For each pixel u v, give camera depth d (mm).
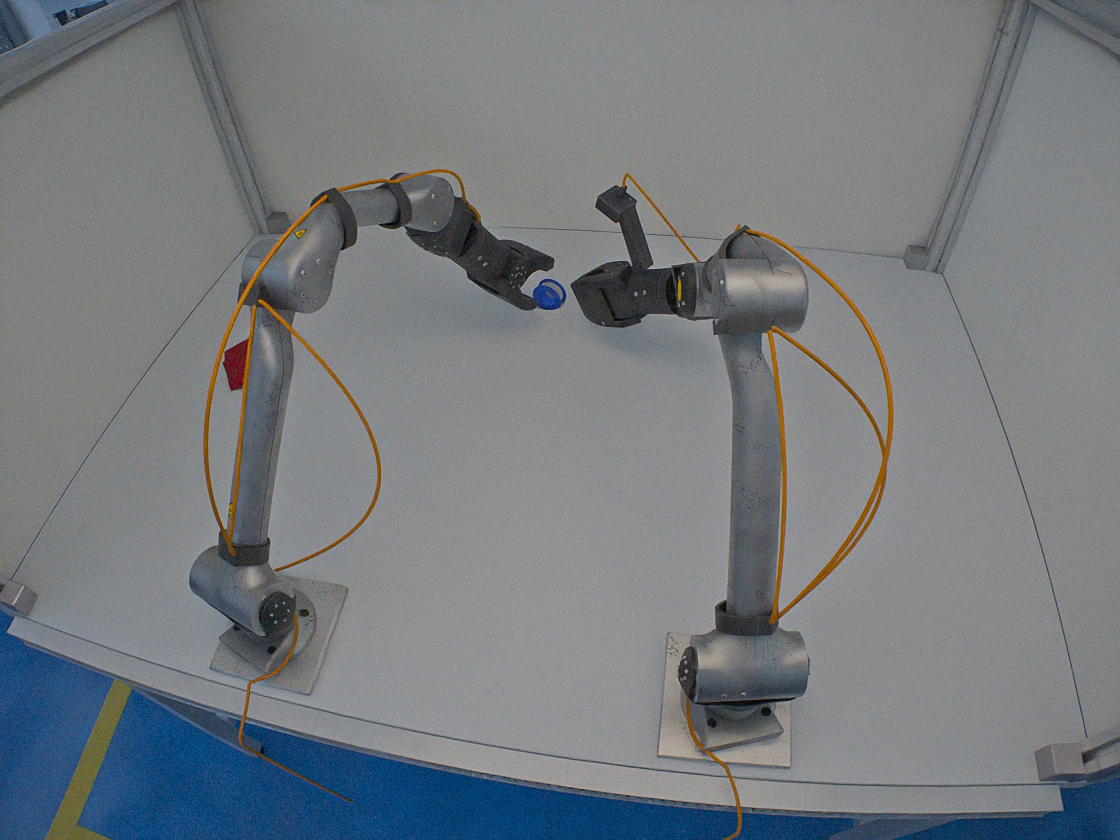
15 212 746
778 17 905
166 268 1100
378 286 1200
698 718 635
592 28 975
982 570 750
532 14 969
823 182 1115
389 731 668
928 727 629
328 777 1428
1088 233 685
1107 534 622
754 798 603
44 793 1351
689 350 1041
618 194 859
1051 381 774
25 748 1428
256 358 593
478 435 942
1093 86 651
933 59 895
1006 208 906
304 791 1403
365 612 762
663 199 1207
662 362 1025
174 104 1034
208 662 718
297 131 1197
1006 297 910
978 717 628
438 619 754
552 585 778
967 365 995
